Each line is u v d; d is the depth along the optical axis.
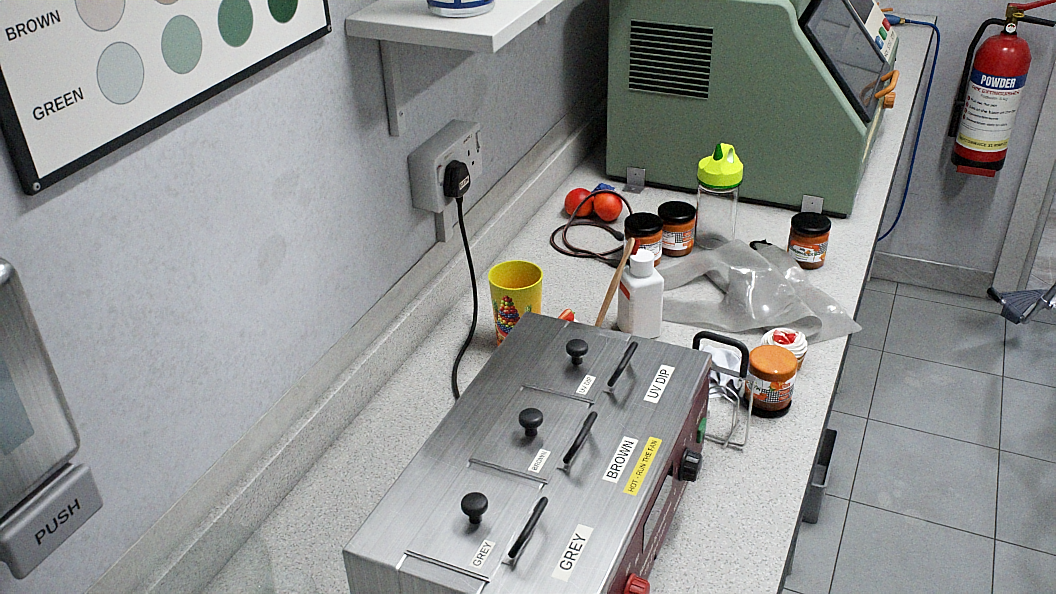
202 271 1.014
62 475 0.773
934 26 2.629
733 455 1.251
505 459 1.015
